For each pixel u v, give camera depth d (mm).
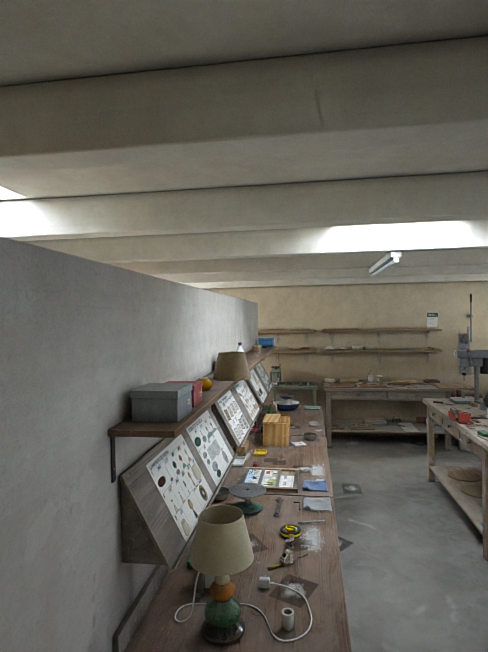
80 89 1240
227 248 3418
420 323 6514
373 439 6447
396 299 6556
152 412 1397
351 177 2181
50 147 1257
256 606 1553
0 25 1019
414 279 6369
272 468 2904
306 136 1168
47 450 1016
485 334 6385
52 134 1255
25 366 943
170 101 1202
